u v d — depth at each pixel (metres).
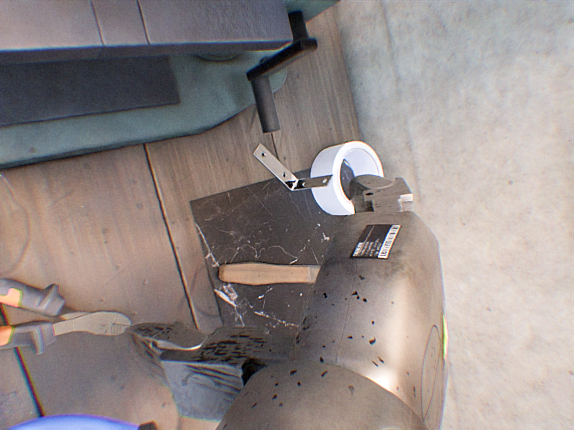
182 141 0.451
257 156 0.505
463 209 0.534
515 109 0.448
